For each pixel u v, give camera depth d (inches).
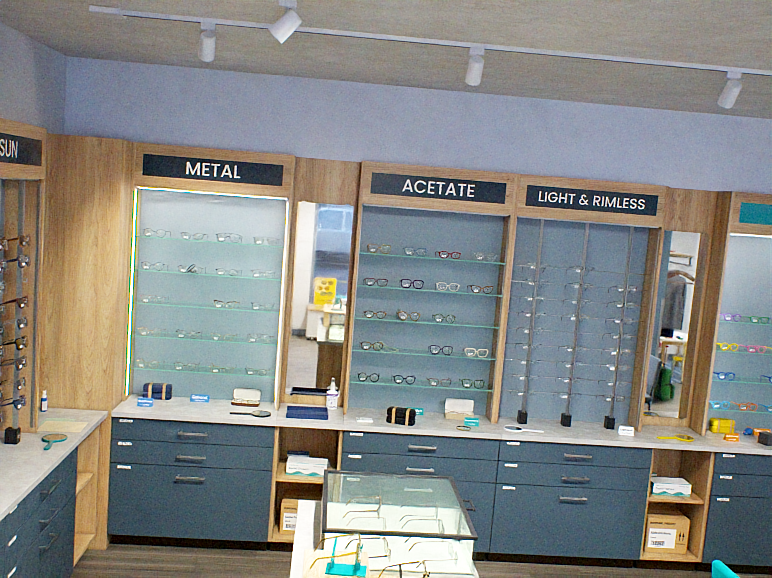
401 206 184.11
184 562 176.53
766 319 199.12
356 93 187.56
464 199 183.99
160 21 134.51
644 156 193.49
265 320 191.39
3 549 123.41
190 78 184.84
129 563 174.08
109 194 170.63
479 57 131.77
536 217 186.32
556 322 195.88
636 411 194.83
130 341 185.84
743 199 188.08
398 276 192.16
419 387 195.61
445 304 193.66
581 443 183.41
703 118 193.32
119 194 170.75
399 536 101.71
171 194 186.65
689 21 106.76
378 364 194.32
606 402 199.01
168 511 180.07
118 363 179.28
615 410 199.39
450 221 191.43
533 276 194.21
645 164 193.73
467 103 189.42
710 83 152.14
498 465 183.64
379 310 192.82
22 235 144.87
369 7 113.04
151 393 187.80
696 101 175.81
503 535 185.65
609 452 184.94
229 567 175.86
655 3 99.24
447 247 192.10
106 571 169.74
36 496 136.50
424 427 182.58
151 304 182.52
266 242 189.29
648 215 187.09
